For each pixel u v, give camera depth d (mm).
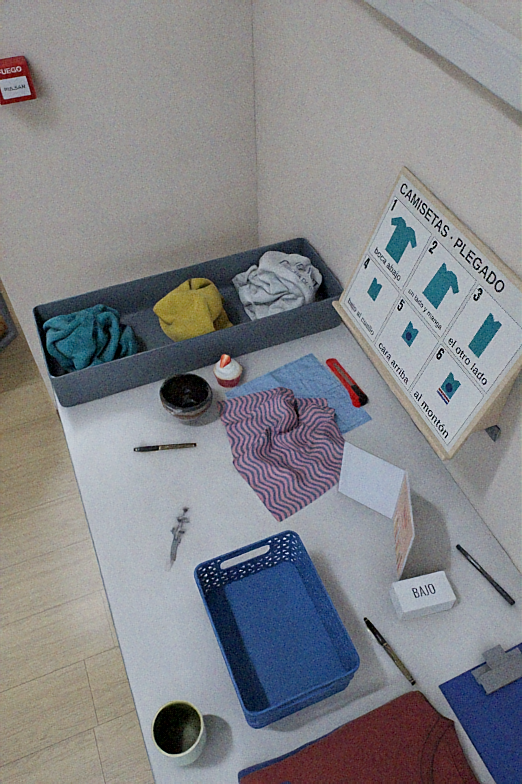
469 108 985
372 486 1279
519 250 975
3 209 1773
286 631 1174
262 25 1620
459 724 1078
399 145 1198
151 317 1715
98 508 1348
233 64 1731
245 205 2071
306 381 1568
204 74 1720
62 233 1894
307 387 1556
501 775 1027
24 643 1913
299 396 1538
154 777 1033
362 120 1297
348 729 1036
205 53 1682
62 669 1864
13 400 2516
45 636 1925
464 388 1087
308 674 1125
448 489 1370
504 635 1172
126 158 1804
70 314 1563
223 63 1719
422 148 1132
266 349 1641
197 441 1457
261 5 1589
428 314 1151
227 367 1521
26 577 2046
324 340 1659
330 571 1254
